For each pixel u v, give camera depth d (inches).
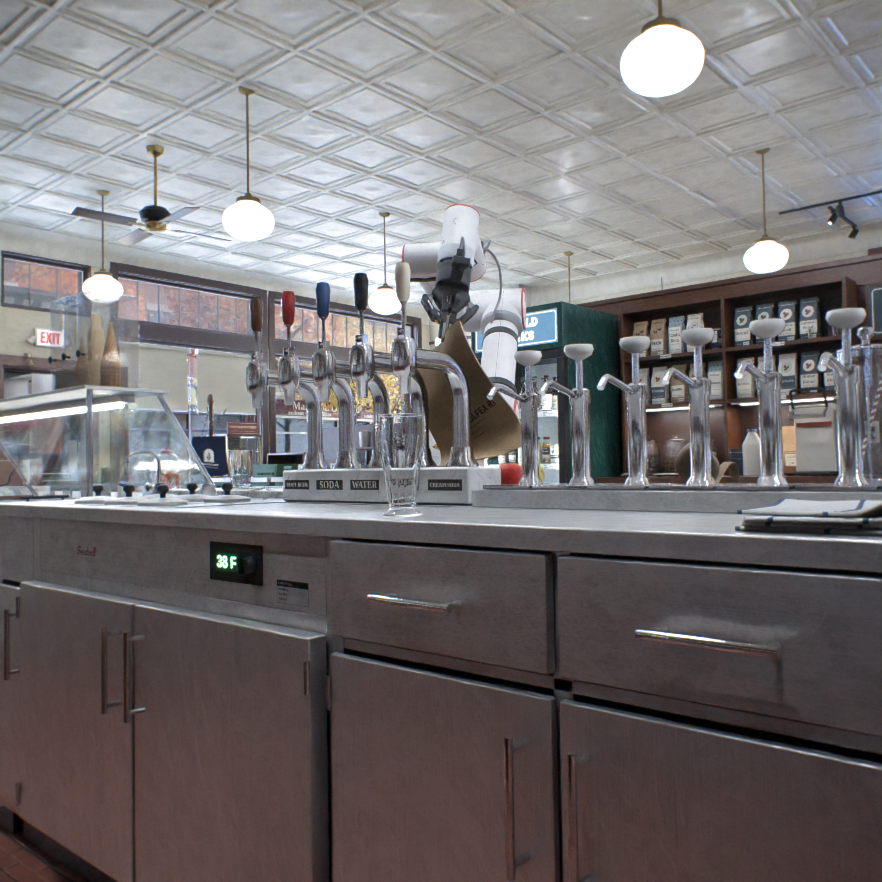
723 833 33.75
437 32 194.78
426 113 237.52
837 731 31.65
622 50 204.77
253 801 53.33
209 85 219.41
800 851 31.74
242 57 204.79
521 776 40.50
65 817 71.17
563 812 38.86
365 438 279.59
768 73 217.55
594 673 37.77
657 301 201.32
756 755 32.90
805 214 343.74
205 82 217.89
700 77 219.64
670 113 242.20
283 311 69.52
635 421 54.85
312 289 461.10
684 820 34.87
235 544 57.87
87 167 276.94
